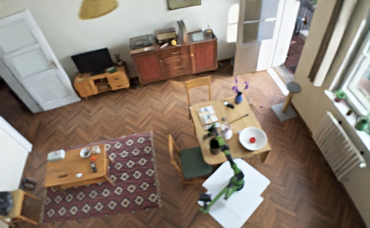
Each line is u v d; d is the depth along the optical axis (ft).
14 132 10.326
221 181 6.909
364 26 5.801
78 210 8.771
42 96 12.677
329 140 8.047
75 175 8.352
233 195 6.530
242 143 7.240
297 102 10.886
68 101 13.559
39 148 11.430
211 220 8.026
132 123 11.961
